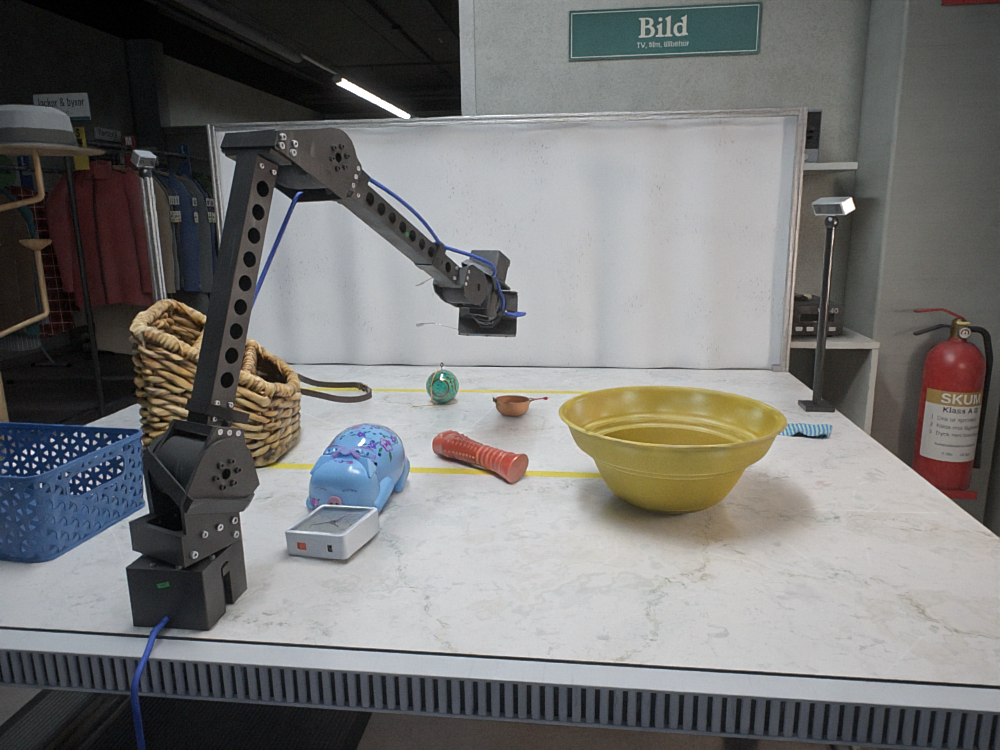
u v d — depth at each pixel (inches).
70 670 27.13
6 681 27.60
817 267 90.78
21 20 233.32
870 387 75.54
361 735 65.13
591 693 24.73
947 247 78.19
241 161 30.31
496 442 50.98
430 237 74.79
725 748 63.01
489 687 25.29
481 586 31.10
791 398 62.10
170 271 135.30
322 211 76.06
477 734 65.10
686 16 86.22
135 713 25.29
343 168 33.35
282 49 256.99
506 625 28.10
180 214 136.96
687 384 67.71
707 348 73.96
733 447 34.35
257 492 42.17
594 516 38.20
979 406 75.81
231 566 29.70
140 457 39.61
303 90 457.92
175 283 137.39
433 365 77.82
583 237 73.10
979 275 78.40
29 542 33.48
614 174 71.70
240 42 331.58
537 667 25.65
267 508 39.81
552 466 45.93
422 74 443.85
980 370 74.59
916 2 73.51
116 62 279.64
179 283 137.90
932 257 78.60
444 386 60.57
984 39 73.47
